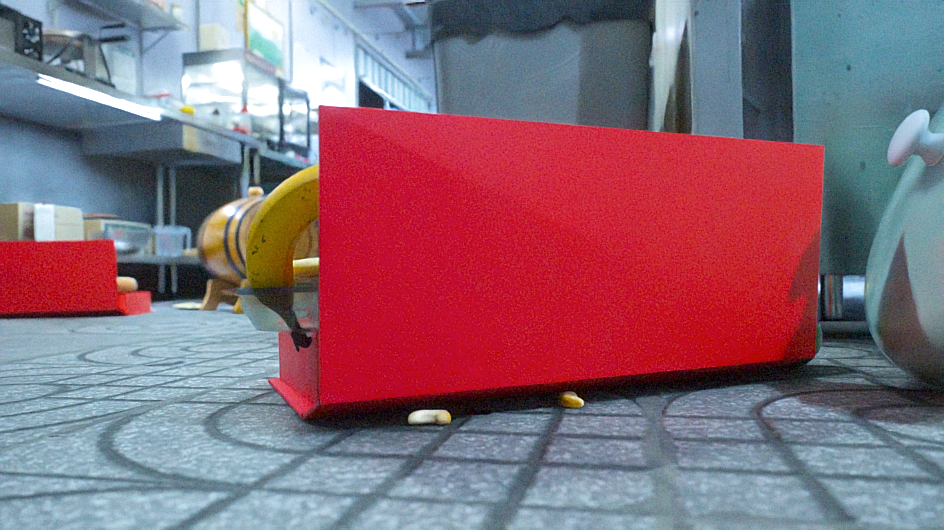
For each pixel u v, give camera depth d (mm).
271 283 483
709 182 551
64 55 2707
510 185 478
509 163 477
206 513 300
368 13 6753
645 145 523
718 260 560
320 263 427
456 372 470
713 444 401
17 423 498
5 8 2322
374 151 437
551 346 500
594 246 510
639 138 520
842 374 647
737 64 918
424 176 452
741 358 578
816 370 675
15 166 2816
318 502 312
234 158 3292
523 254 486
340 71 6055
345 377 438
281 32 4995
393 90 7469
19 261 1820
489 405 530
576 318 507
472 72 1115
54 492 334
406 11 7410
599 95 1071
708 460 368
